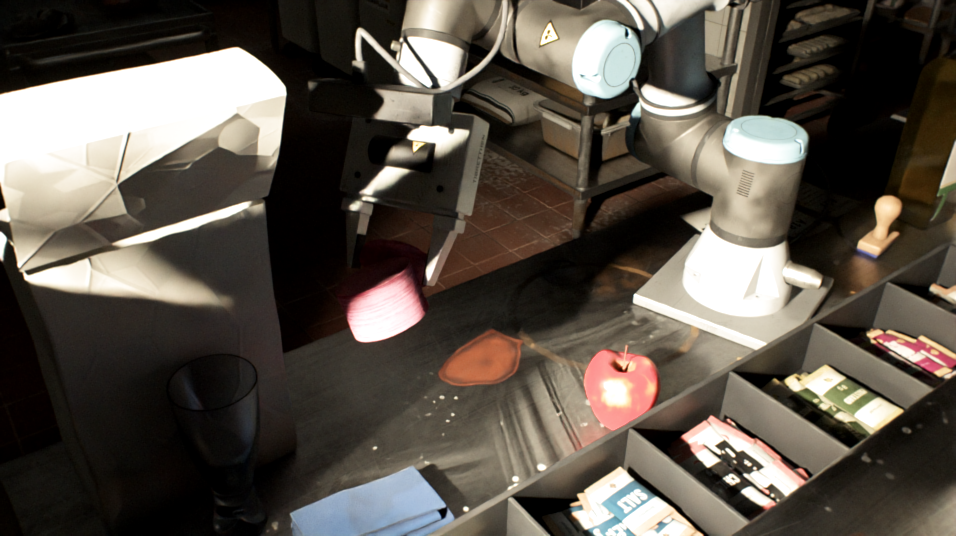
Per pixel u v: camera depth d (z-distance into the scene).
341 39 3.957
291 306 2.591
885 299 0.954
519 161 3.053
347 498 0.730
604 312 1.010
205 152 0.574
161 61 4.519
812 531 0.541
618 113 3.208
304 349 0.945
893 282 0.960
